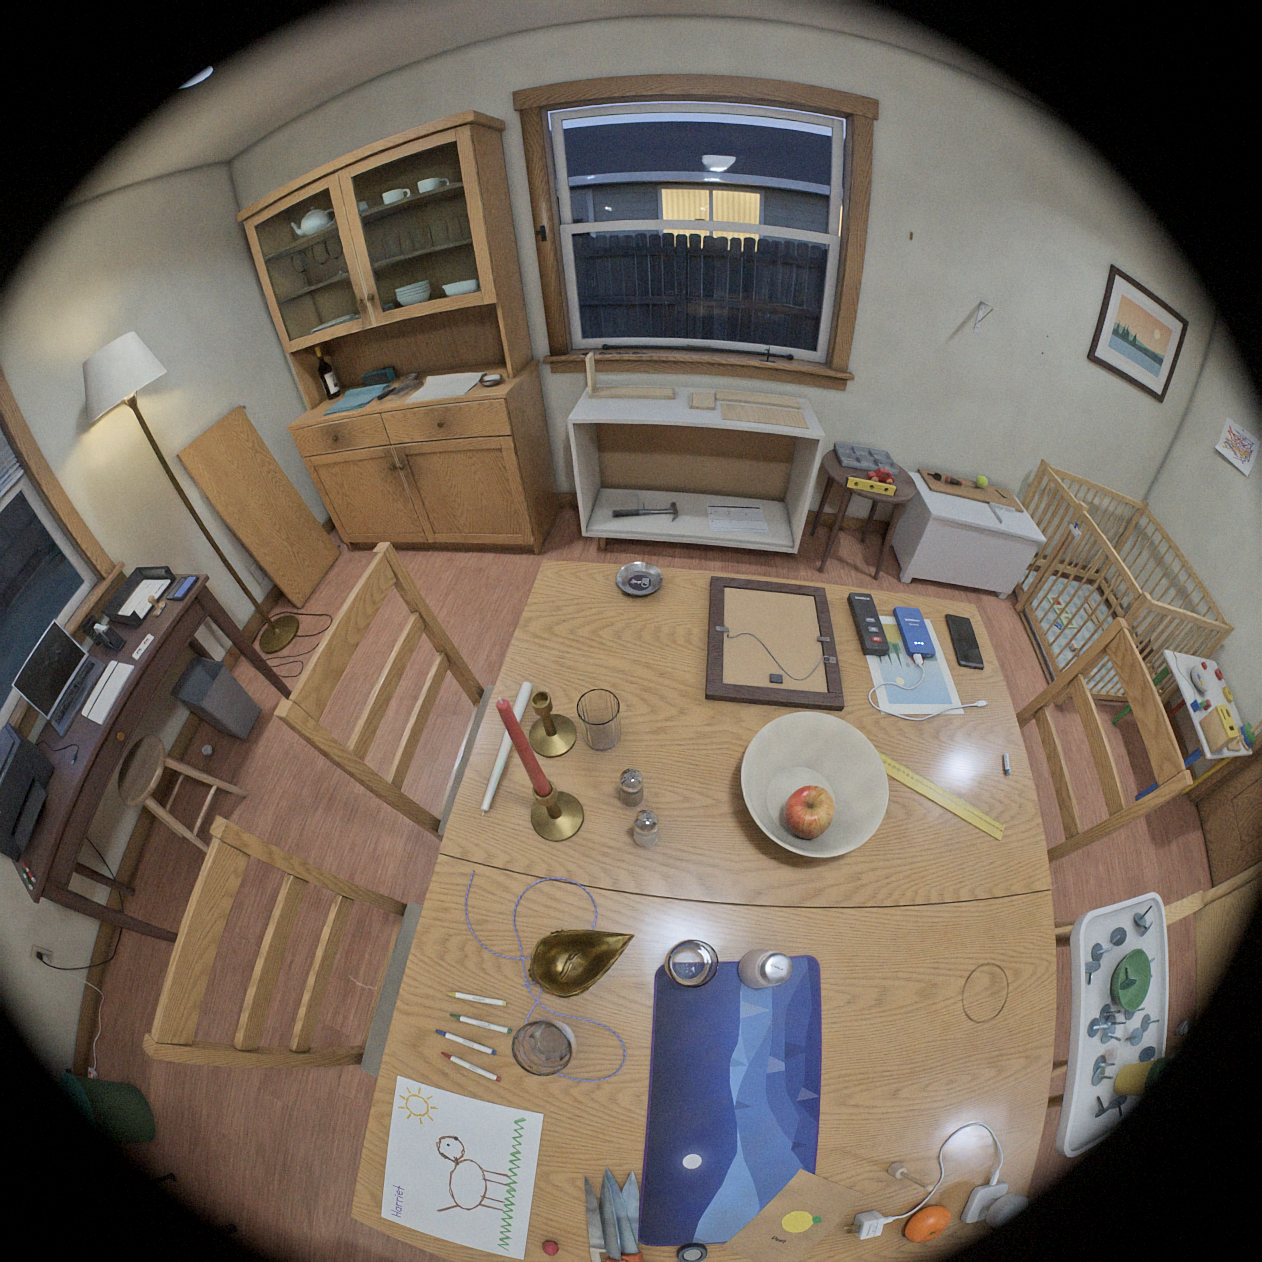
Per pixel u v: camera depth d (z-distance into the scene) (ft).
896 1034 1.382
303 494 7.683
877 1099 1.188
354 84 2.387
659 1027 1.587
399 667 2.966
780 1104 1.274
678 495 7.427
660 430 6.825
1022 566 5.595
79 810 2.463
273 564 6.585
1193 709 2.671
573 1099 1.387
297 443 6.126
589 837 2.203
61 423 2.588
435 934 1.902
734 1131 1.218
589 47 2.304
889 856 1.959
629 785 2.086
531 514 6.873
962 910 1.692
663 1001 1.664
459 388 5.500
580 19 1.893
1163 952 0.966
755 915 1.882
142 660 3.366
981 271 3.495
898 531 6.670
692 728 2.551
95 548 3.578
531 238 4.677
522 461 6.216
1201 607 3.361
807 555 7.077
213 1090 2.368
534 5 1.493
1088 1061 0.830
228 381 5.220
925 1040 1.320
